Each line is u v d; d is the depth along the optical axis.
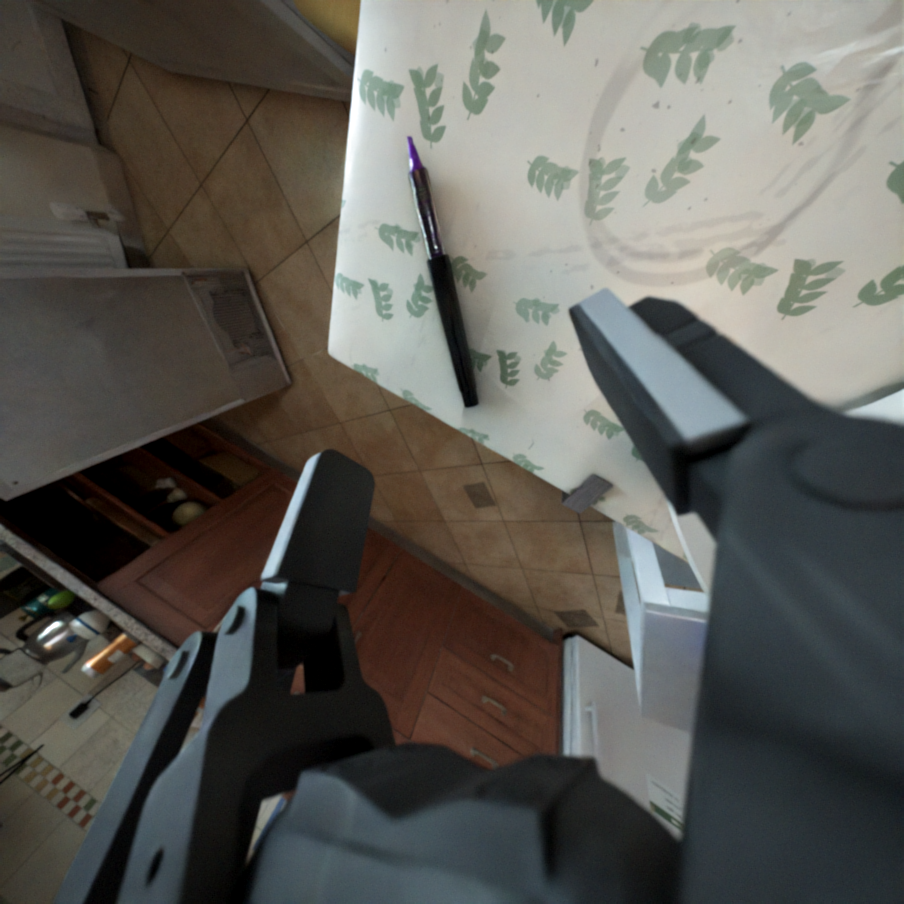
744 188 0.102
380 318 0.181
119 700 1.186
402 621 1.290
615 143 0.108
